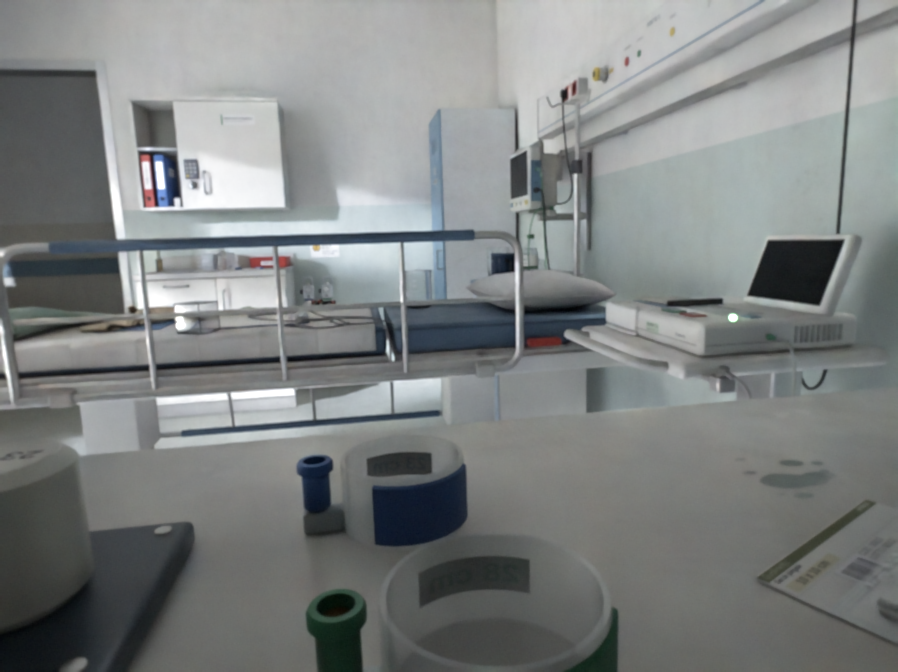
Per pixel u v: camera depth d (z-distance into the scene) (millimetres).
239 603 254
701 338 986
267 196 3681
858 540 286
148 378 1460
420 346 1588
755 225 1575
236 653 223
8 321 1348
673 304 1215
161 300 3455
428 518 290
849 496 336
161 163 3579
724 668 207
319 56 3915
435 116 3705
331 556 289
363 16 3923
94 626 219
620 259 2385
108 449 1702
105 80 3718
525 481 370
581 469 387
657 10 1843
